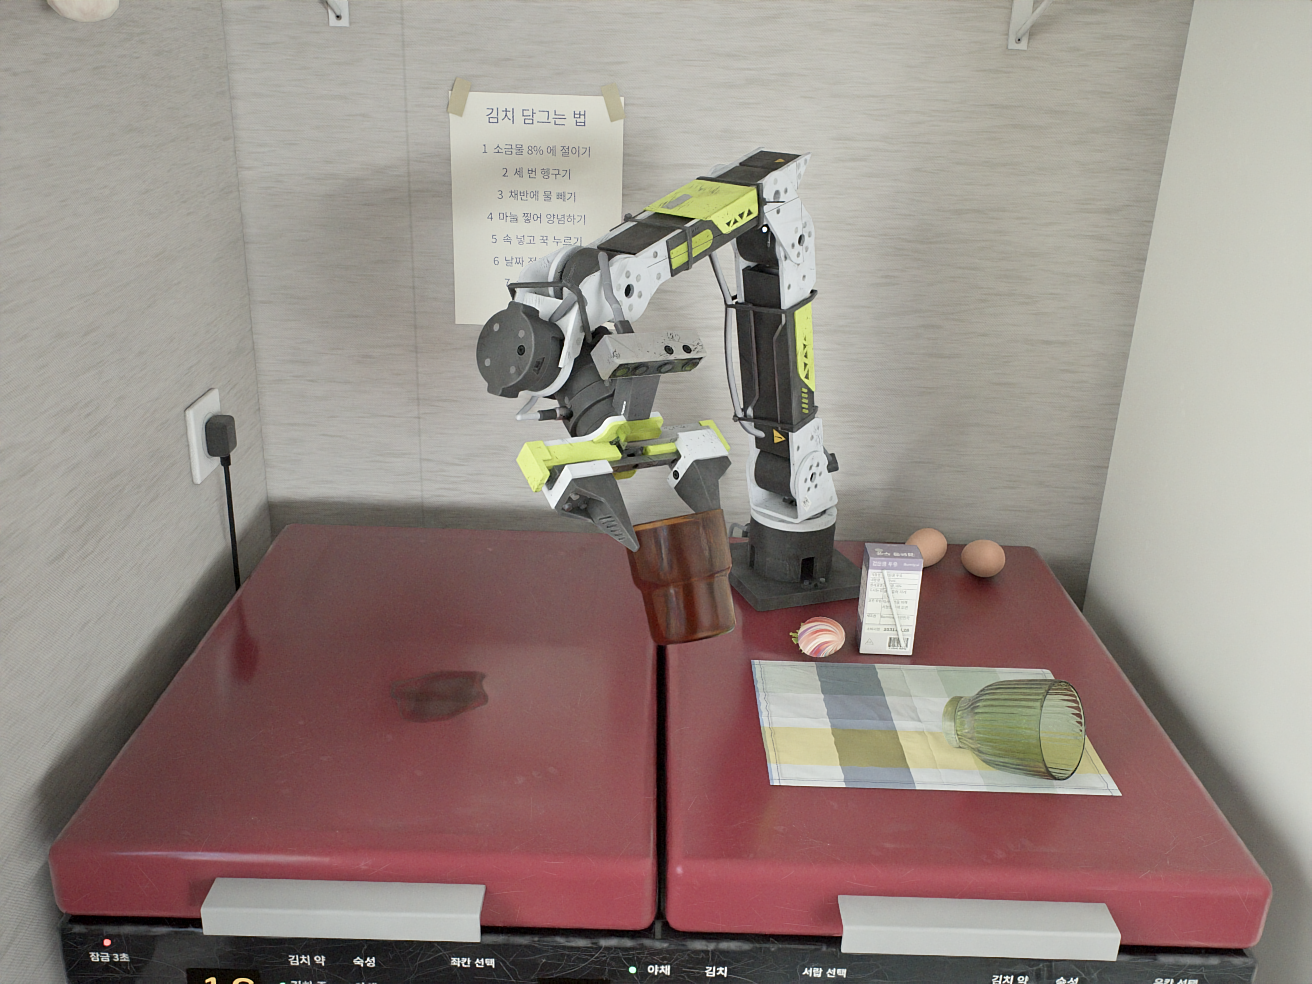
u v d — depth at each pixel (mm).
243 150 1420
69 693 1048
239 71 1388
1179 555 1299
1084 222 1446
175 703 1089
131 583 1167
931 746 1062
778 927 922
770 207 1105
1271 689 1103
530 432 1546
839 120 1404
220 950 933
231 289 1419
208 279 1345
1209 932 922
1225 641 1192
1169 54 1376
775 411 1253
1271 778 1098
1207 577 1233
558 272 1002
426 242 1458
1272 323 1121
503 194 1436
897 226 1448
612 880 907
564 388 982
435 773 1002
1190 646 1267
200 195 1314
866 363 1511
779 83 1389
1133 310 1485
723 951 931
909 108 1399
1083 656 1224
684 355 935
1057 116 1401
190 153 1282
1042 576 1399
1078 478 1566
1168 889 909
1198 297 1274
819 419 1280
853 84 1389
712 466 981
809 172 1426
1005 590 1361
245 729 1054
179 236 1259
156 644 1232
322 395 1530
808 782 1005
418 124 1408
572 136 1411
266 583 1319
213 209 1354
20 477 955
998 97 1394
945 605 1321
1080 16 1362
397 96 1397
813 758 1039
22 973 984
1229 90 1220
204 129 1320
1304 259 1070
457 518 1591
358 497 1580
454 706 1098
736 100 1396
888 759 1041
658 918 1042
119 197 1116
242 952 934
